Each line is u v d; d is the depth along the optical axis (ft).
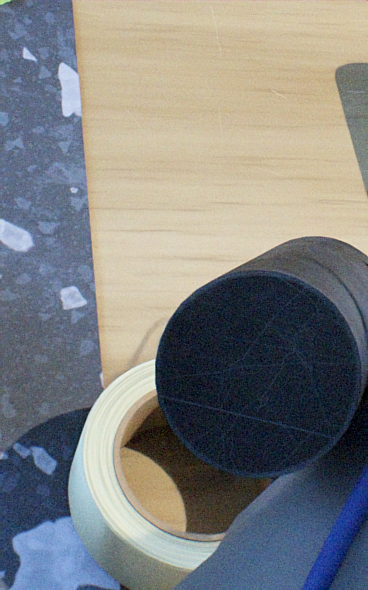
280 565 0.875
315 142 2.828
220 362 0.844
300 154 2.801
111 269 2.545
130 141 2.721
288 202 2.726
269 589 0.870
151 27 2.901
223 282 0.845
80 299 2.490
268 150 2.788
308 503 0.895
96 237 2.577
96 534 2.177
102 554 2.191
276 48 2.949
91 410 2.240
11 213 2.559
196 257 2.603
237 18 2.972
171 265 2.580
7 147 2.640
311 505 0.892
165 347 0.847
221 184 2.713
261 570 0.882
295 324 0.841
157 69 2.840
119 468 2.192
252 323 0.843
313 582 0.835
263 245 2.654
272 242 2.663
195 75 2.855
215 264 2.604
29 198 2.586
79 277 2.515
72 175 2.638
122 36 2.869
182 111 2.793
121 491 2.173
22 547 2.211
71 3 2.882
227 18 2.965
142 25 2.898
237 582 0.888
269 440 0.841
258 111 2.839
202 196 2.686
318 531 0.874
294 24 3.001
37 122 2.689
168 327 0.848
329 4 3.060
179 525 2.297
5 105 2.695
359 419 0.966
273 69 2.914
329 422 0.838
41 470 2.291
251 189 2.723
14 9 2.837
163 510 2.305
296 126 2.840
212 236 2.639
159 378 0.847
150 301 2.526
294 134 2.827
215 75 2.867
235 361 0.844
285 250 0.993
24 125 2.678
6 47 2.776
